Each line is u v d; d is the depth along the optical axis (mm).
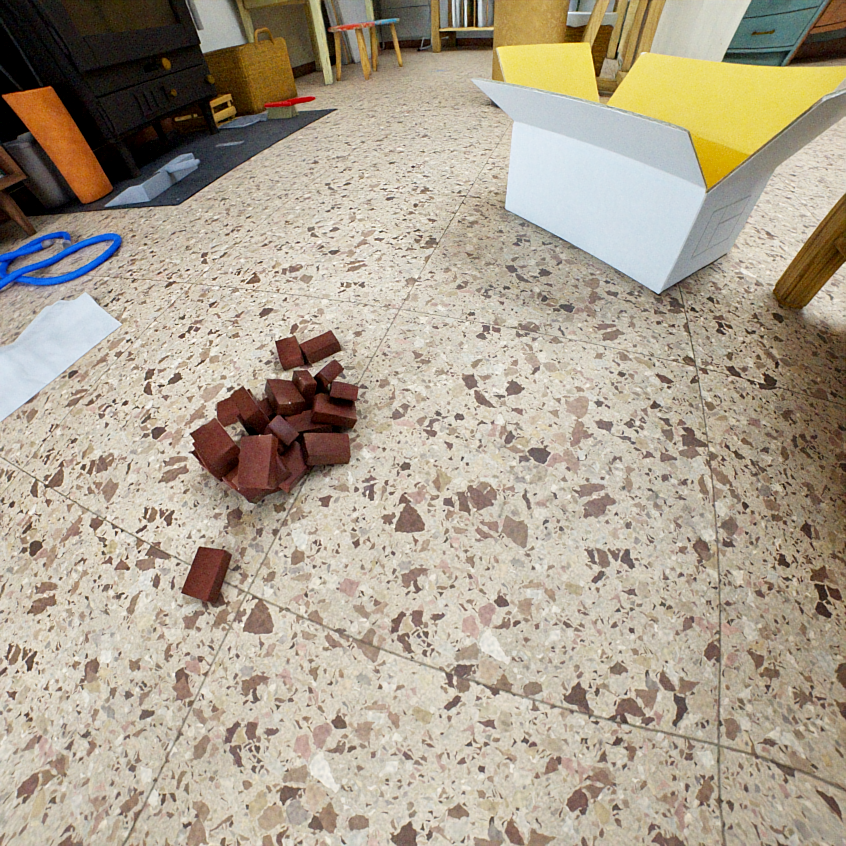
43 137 820
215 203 824
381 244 622
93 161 935
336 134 1089
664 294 501
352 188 786
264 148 1065
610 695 242
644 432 370
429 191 745
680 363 422
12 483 389
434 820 206
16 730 241
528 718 239
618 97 579
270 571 316
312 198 772
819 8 1702
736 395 388
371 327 493
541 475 351
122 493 371
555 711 240
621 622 271
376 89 1567
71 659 273
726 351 429
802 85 406
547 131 504
